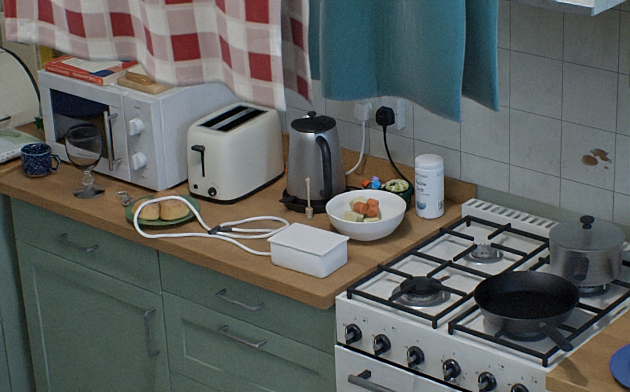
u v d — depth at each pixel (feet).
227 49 5.050
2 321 14.948
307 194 13.039
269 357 12.725
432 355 11.418
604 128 12.088
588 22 11.859
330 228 12.919
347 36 6.035
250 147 13.431
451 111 5.922
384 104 13.383
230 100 14.083
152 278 13.352
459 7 5.718
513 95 12.559
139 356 13.907
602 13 11.750
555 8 10.181
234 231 12.945
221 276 12.736
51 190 13.897
